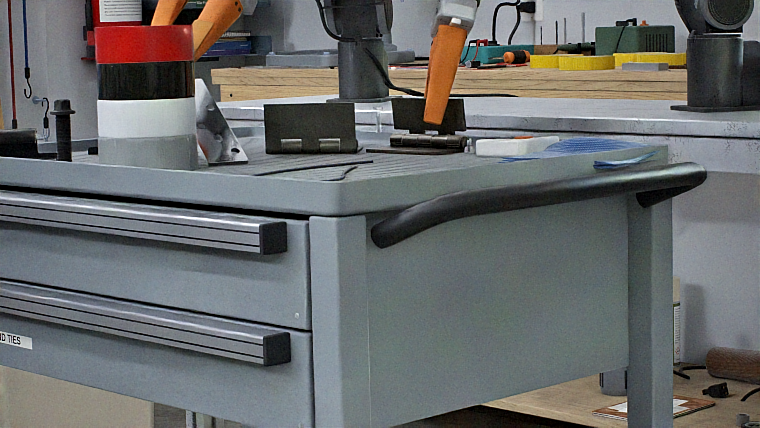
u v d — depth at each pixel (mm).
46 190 1925
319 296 1415
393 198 1436
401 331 1495
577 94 3216
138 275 1599
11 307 1719
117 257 1621
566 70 3260
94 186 1637
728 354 3631
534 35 4115
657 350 1709
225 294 1506
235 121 2309
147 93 1646
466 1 1815
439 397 1535
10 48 4322
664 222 1703
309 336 1434
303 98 2507
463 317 1550
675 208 3862
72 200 1661
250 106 2308
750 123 1733
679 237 3862
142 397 1614
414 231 1391
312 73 3748
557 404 3454
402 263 1491
